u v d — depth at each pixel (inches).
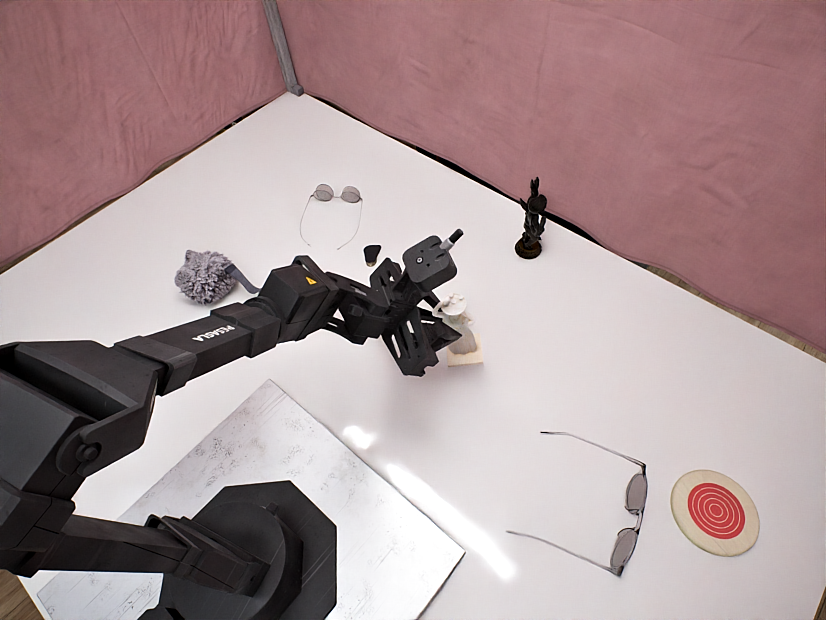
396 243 36.15
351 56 39.61
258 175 40.91
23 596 52.17
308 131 43.79
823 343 29.41
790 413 27.88
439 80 35.67
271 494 25.75
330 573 23.61
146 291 34.79
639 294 32.74
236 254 36.29
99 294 34.83
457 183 39.30
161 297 34.43
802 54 21.26
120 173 39.20
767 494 25.60
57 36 31.89
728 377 29.24
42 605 24.35
